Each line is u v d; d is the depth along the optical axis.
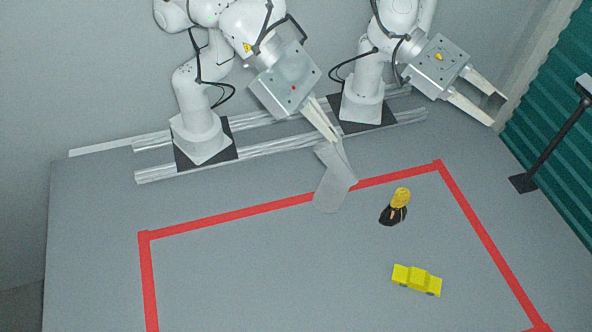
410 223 1.149
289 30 1.231
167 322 0.981
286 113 0.750
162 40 1.131
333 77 1.434
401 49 0.851
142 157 1.273
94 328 0.970
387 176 1.243
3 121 1.174
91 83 1.166
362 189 1.214
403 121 1.361
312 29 1.253
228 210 1.165
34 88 1.125
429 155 1.293
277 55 0.746
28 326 1.725
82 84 1.160
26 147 1.267
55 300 1.008
